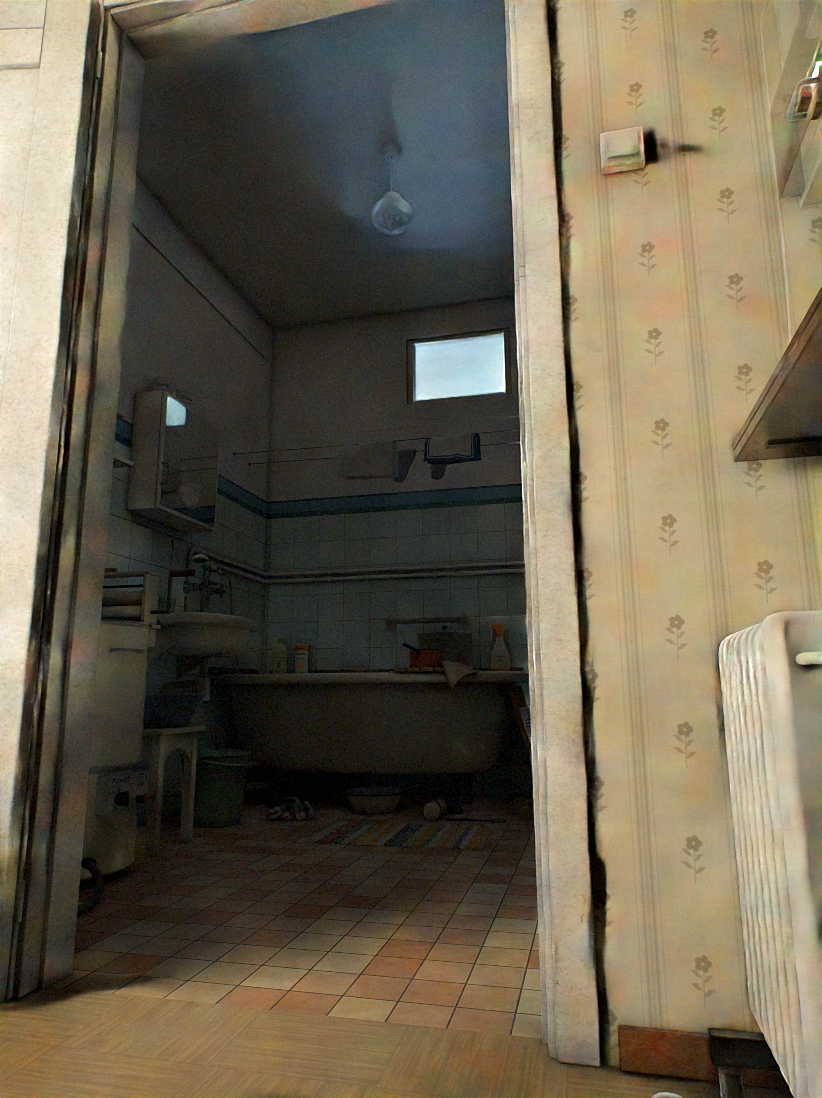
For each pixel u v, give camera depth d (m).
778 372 0.838
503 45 2.483
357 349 4.244
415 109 2.754
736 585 1.097
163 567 3.126
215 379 3.675
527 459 1.213
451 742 3.082
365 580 3.954
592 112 1.306
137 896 1.873
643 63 1.300
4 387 1.404
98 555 1.493
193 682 2.942
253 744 3.317
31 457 1.373
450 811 3.113
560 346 1.225
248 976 1.343
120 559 2.841
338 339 4.287
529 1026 1.137
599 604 1.140
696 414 1.160
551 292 1.248
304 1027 1.137
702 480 1.138
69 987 1.297
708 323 1.183
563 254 1.267
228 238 3.531
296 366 4.321
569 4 1.361
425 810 2.968
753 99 1.237
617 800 1.080
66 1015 1.185
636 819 1.068
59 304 1.435
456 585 3.826
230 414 3.813
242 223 3.418
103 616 2.307
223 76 2.602
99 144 1.587
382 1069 1.010
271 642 4.017
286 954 1.454
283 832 2.714
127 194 1.658
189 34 1.687
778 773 0.751
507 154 2.988
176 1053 1.058
